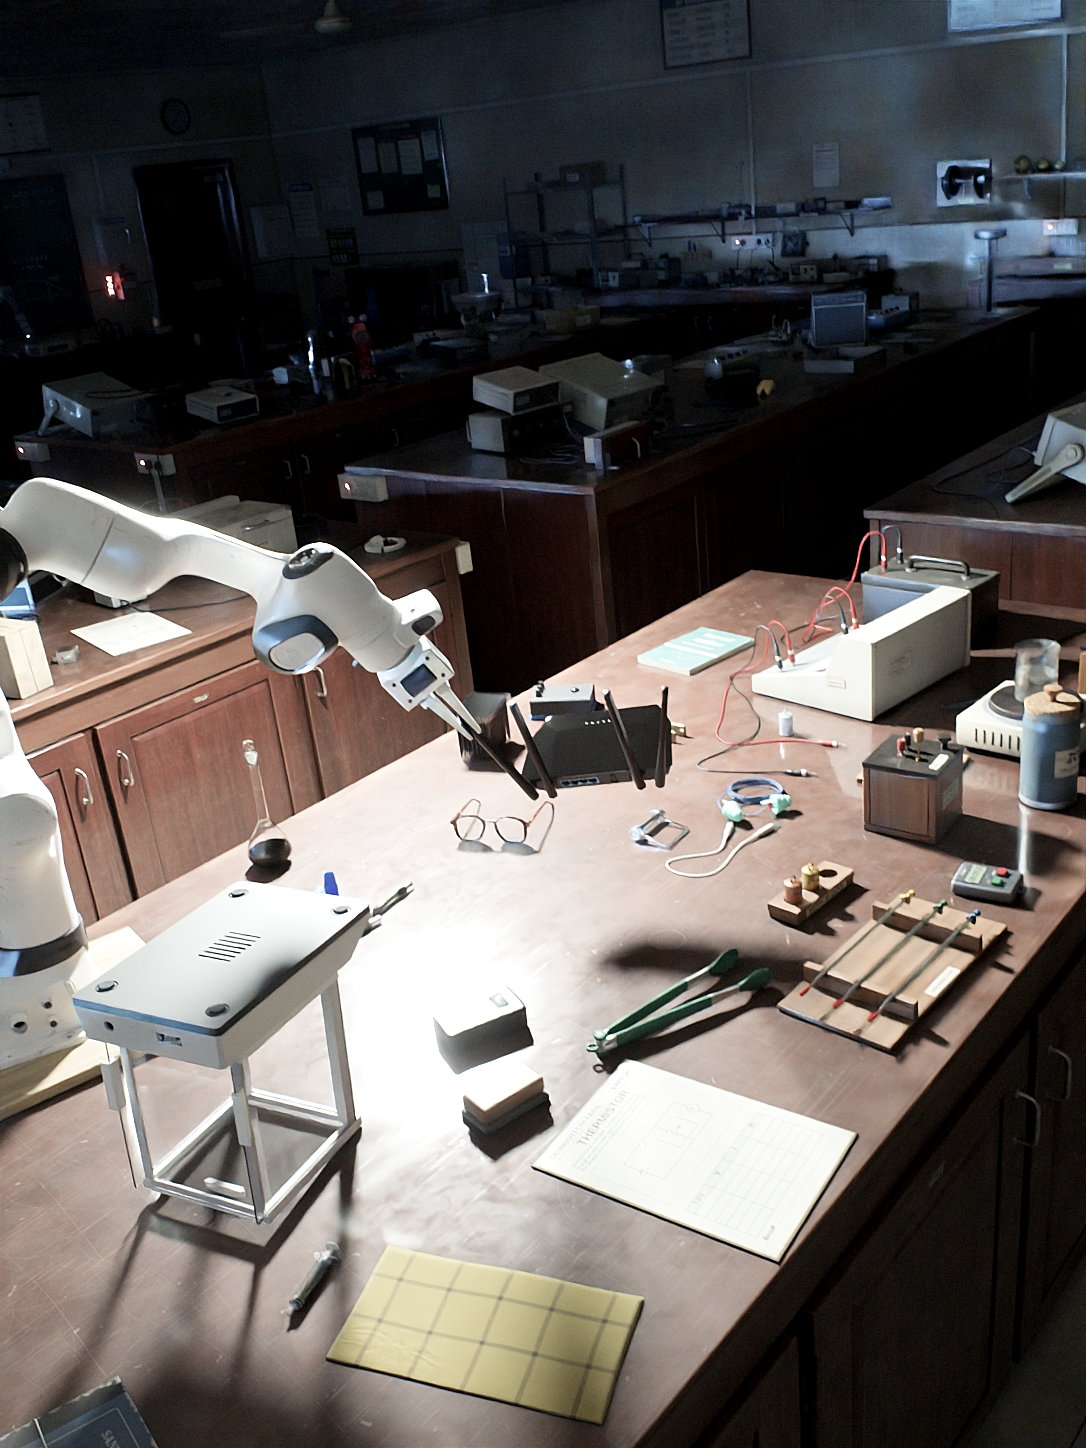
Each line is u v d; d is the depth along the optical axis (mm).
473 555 5037
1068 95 8614
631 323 8462
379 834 2318
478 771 2515
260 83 13092
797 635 3012
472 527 4987
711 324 10037
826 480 5819
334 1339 1327
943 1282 1759
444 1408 1240
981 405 6922
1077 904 1912
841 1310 1504
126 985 1434
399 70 11990
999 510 3756
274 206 13294
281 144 13248
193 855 3555
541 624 4940
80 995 1422
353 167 12755
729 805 2220
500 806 2369
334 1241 1449
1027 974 1787
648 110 10574
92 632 3565
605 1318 1313
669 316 10245
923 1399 1789
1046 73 8648
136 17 8492
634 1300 1330
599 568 4659
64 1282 1431
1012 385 7181
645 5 10263
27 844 1658
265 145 13266
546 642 4957
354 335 7242
